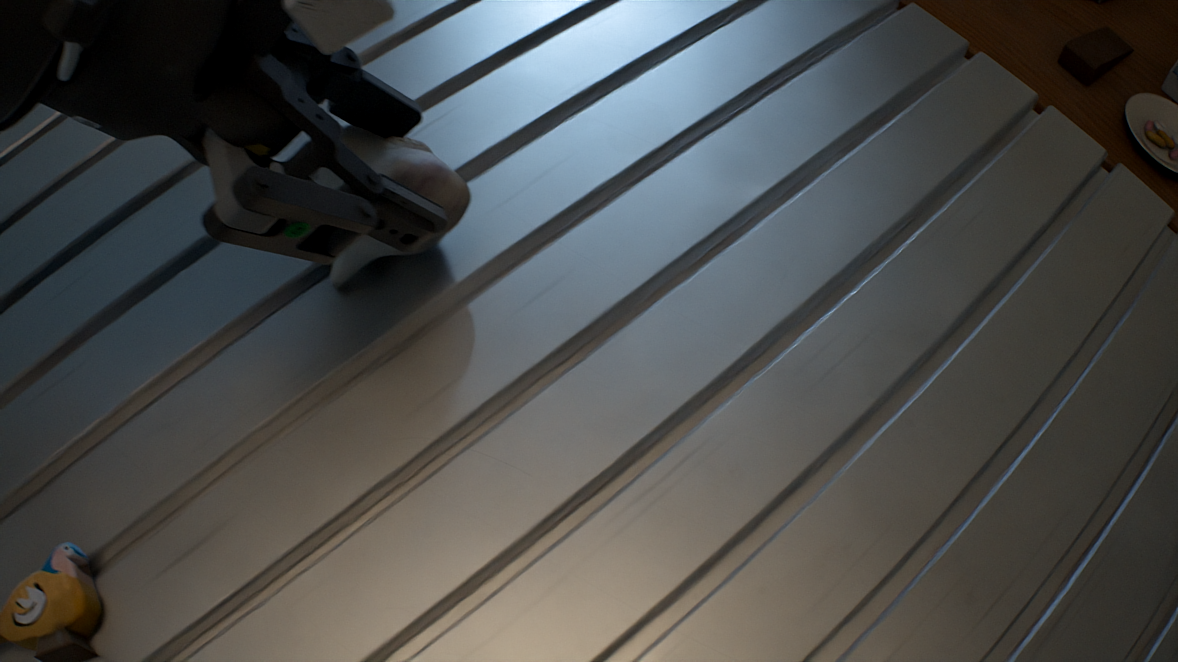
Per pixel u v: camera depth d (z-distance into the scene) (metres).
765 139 0.429
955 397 0.359
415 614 0.317
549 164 0.421
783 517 0.348
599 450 0.350
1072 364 0.380
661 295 0.399
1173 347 0.370
